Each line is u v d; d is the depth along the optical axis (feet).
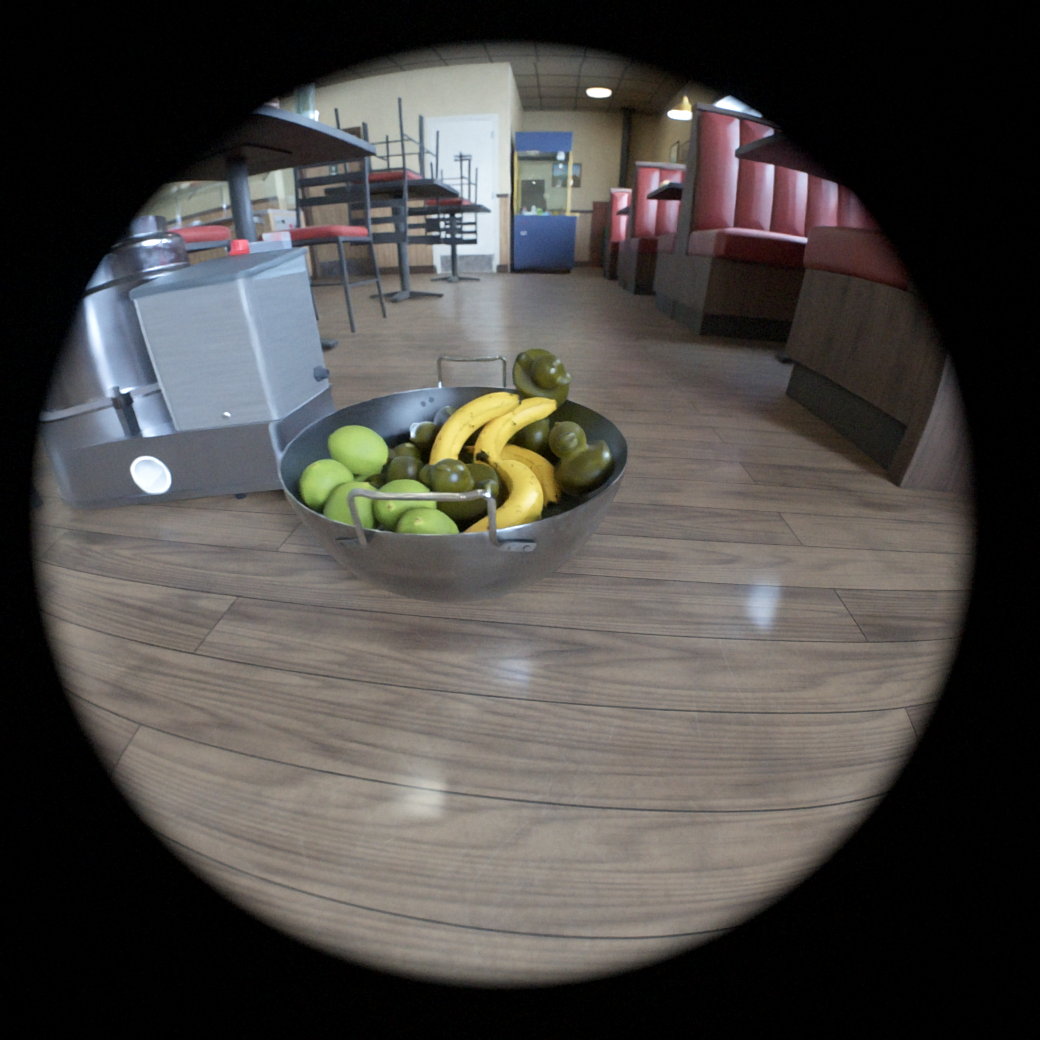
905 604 1.392
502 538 1.103
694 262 5.865
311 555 1.675
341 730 1.060
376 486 1.667
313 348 2.141
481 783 0.954
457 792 0.935
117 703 1.063
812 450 2.544
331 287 14.417
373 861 0.803
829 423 2.918
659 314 7.634
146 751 0.955
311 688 1.164
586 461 1.495
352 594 1.490
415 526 1.159
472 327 6.155
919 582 1.487
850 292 2.530
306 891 0.737
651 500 2.024
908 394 2.057
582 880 0.776
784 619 1.368
